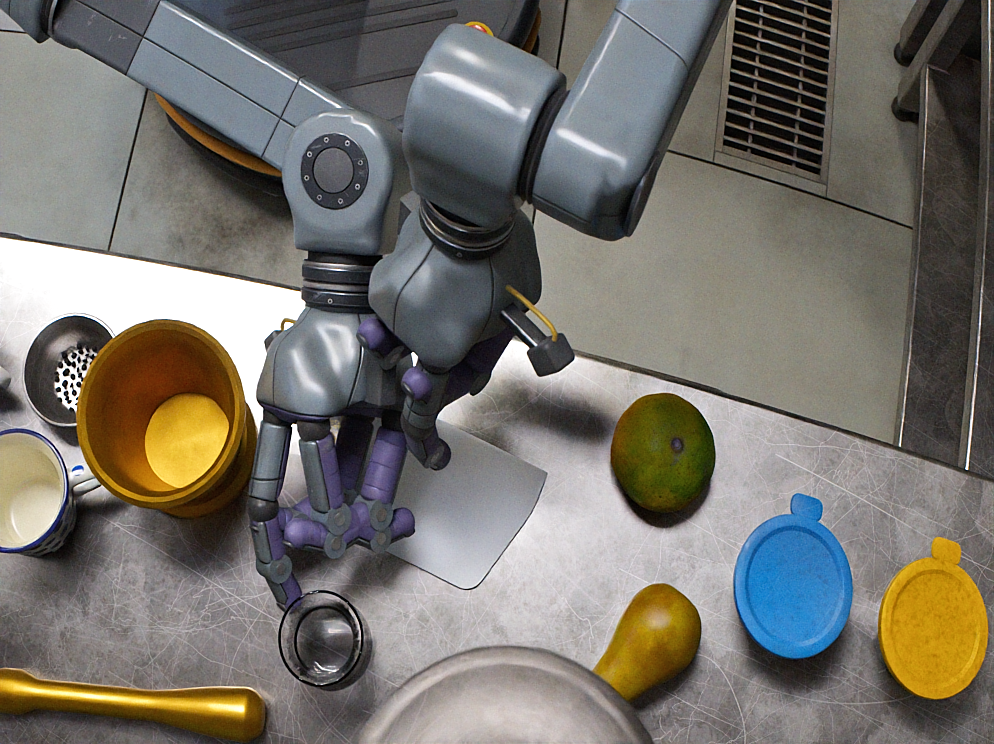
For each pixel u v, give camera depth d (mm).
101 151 2003
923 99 1613
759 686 1017
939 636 934
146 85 1013
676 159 1861
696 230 1854
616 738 662
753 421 1022
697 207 1854
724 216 1847
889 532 1001
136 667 1098
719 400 1027
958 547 931
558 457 1048
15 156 2026
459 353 846
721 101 1851
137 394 1042
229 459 964
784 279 1831
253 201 1962
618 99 702
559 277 1886
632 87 704
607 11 1882
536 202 731
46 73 2023
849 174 1815
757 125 1856
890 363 1801
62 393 1113
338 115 892
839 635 1007
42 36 1045
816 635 951
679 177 1860
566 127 698
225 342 1093
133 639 1099
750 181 1841
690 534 1029
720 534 1025
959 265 1597
